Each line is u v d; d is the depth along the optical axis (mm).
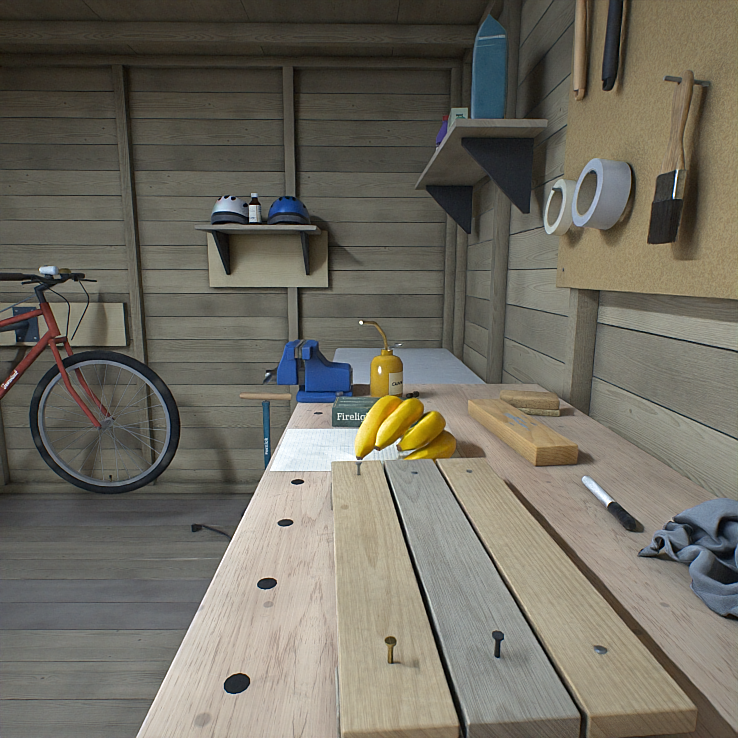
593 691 313
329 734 326
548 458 781
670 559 528
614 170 852
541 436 825
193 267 2629
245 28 2097
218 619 434
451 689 329
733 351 726
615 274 926
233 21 2085
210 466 2824
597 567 513
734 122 632
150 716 339
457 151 1569
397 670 329
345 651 346
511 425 884
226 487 2797
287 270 2588
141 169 2540
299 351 1150
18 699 1445
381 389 1154
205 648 400
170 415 2236
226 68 2452
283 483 715
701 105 693
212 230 2316
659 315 903
